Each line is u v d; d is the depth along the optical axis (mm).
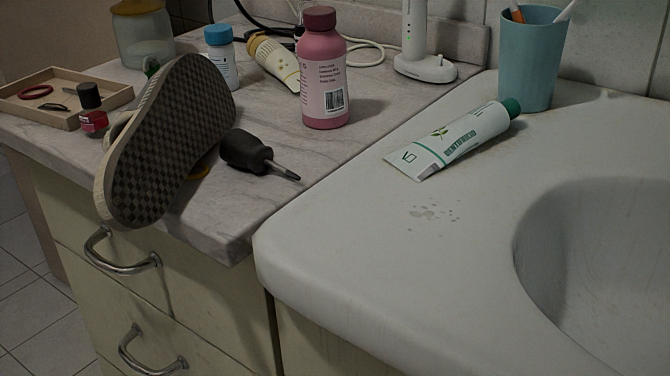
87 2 1013
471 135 596
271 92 752
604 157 588
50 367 1513
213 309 657
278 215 527
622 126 638
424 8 735
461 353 390
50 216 850
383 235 502
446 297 438
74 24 1098
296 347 581
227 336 666
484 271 460
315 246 494
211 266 615
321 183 567
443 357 394
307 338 560
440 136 599
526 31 620
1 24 1279
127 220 479
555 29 617
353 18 883
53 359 1534
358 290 447
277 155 621
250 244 529
